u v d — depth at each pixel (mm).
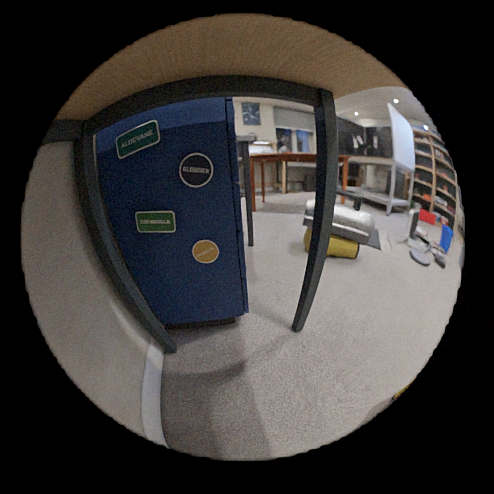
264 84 168
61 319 91
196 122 253
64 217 148
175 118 239
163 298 428
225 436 146
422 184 1469
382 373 205
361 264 788
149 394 214
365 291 589
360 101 1714
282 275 807
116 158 241
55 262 116
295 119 2949
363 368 269
